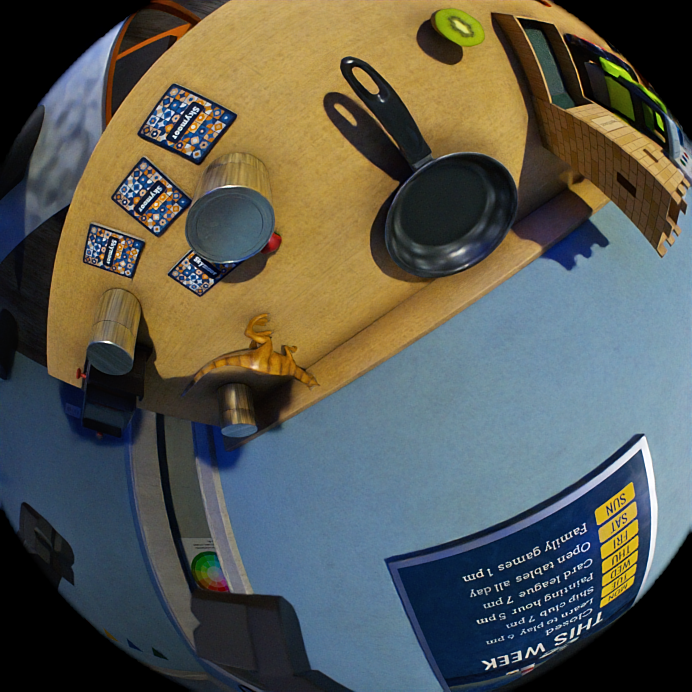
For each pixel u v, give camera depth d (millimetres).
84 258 232
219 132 205
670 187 84
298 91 197
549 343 364
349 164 285
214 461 730
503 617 210
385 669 241
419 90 218
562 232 364
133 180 200
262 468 623
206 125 192
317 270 403
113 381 314
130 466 1292
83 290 267
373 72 161
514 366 389
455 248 424
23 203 128
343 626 357
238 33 115
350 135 255
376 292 476
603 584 122
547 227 383
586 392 306
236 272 360
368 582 385
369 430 501
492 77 198
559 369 343
